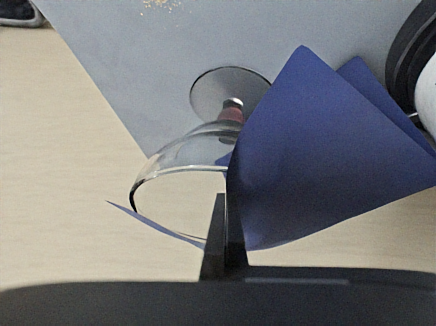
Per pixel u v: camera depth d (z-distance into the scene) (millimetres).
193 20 208
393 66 204
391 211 307
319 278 59
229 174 136
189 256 314
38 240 361
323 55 221
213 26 210
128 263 321
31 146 476
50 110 532
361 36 206
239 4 195
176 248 322
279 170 149
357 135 152
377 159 160
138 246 332
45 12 217
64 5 210
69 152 452
